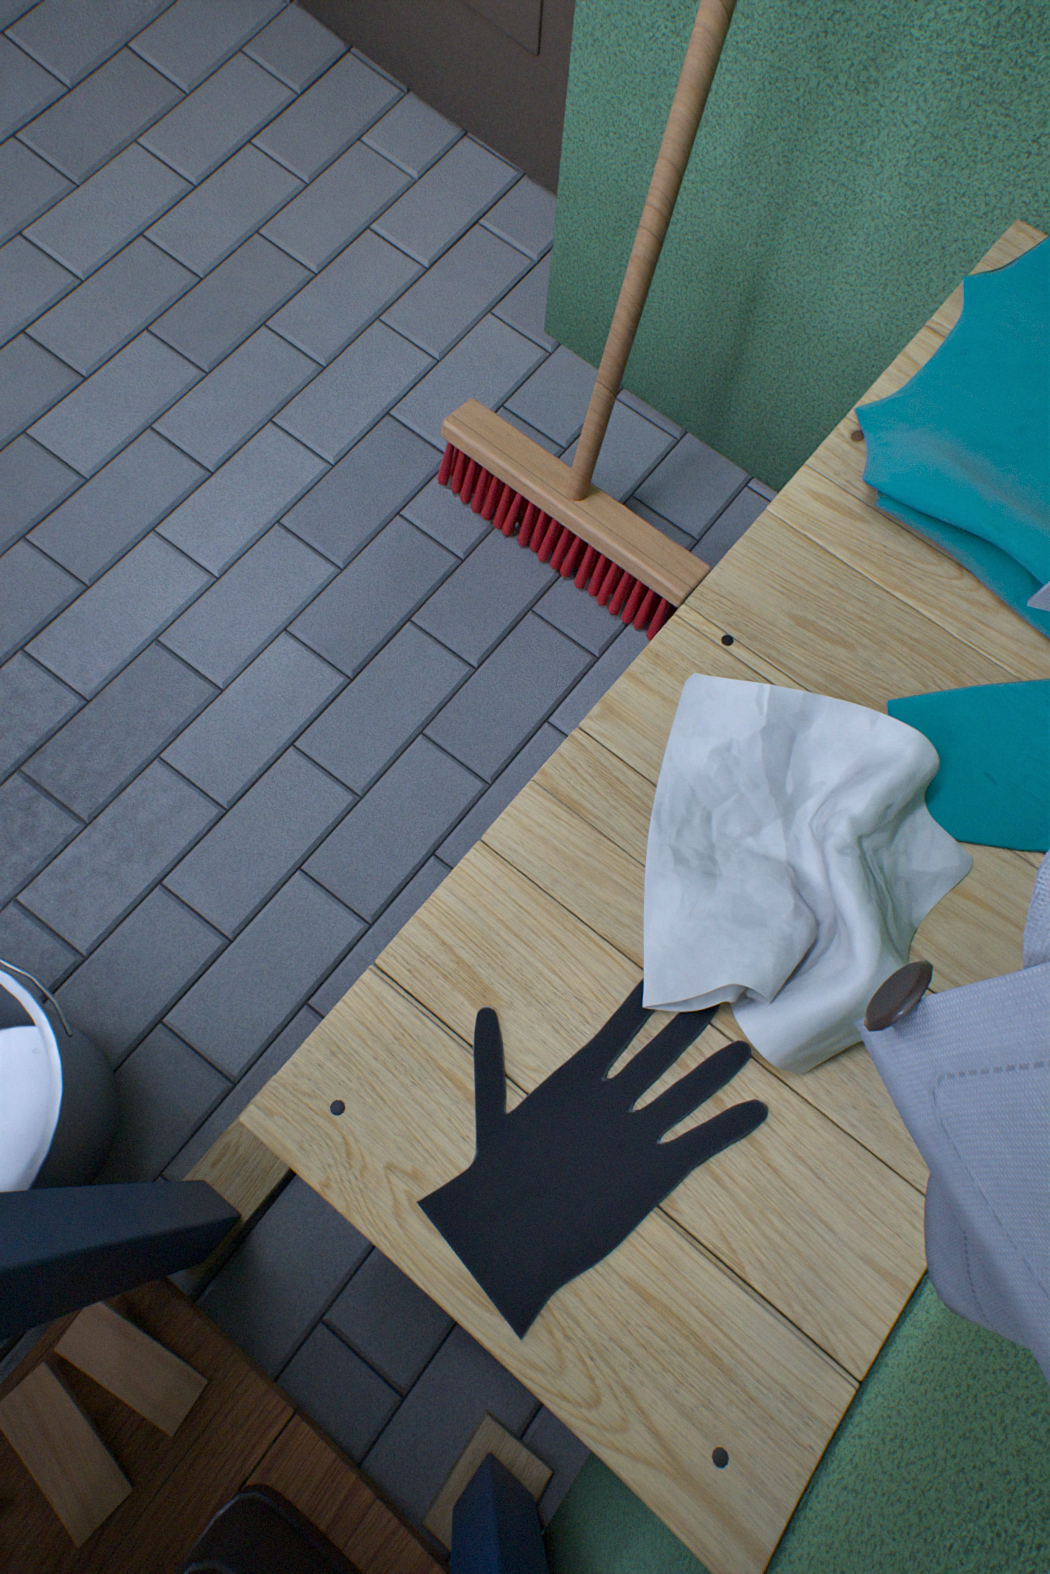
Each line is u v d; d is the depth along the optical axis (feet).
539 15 4.084
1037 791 2.261
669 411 4.313
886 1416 1.788
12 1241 1.689
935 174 2.950
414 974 2.083
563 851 2.182
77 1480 2.657
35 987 3.484
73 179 4.590
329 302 4.456
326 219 4.593
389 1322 3.217
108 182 4.581
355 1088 2.008
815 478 2.514
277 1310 3.214
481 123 4.647
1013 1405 1.522
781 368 3.767
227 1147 3.296
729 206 3.423
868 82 2.900
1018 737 2.301
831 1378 1.894
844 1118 2.037
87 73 4.763
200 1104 3.389
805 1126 2.028
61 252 4.454
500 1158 1.971
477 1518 2.663
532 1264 1.916
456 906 2.132
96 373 4.280
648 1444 1.847
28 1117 3.336
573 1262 1.917
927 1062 0.695
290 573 4.035
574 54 3.410
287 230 4.563
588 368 4.413
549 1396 1.861
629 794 2.231
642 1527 2.426
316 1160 1.964
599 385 3.385
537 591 4.061
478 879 2.153
